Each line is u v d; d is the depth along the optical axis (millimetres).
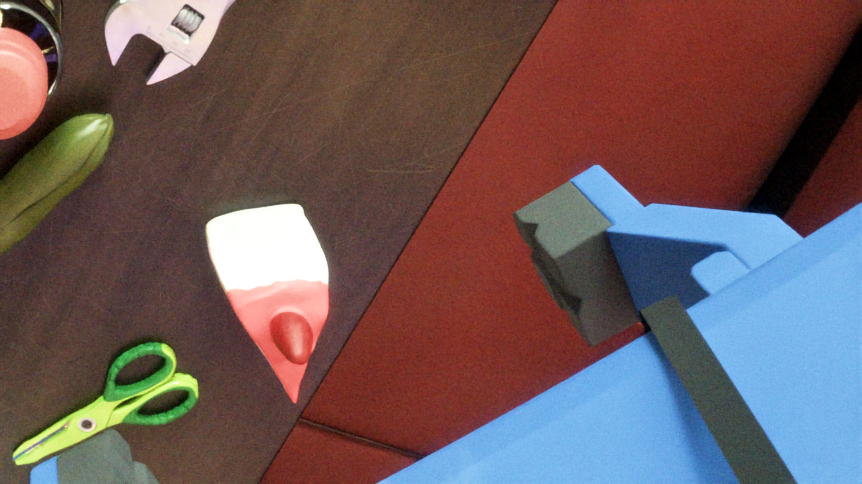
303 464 1150
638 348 118
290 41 657
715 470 100
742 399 101
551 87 1056
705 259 136
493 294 1135
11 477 717
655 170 1137
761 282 118
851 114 1096
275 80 665
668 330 116
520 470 109
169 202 674
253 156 680
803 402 102
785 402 103
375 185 716
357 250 732
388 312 1102
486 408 1196
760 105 1148
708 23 1084
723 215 142
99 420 711
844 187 1050
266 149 681
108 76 629
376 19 670
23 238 621
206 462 764
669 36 1076
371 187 716
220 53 646
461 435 1202
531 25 705
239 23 642
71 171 603
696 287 135
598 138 1097
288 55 661
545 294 1158
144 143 653
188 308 709
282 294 654
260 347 662
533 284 1147
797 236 132
